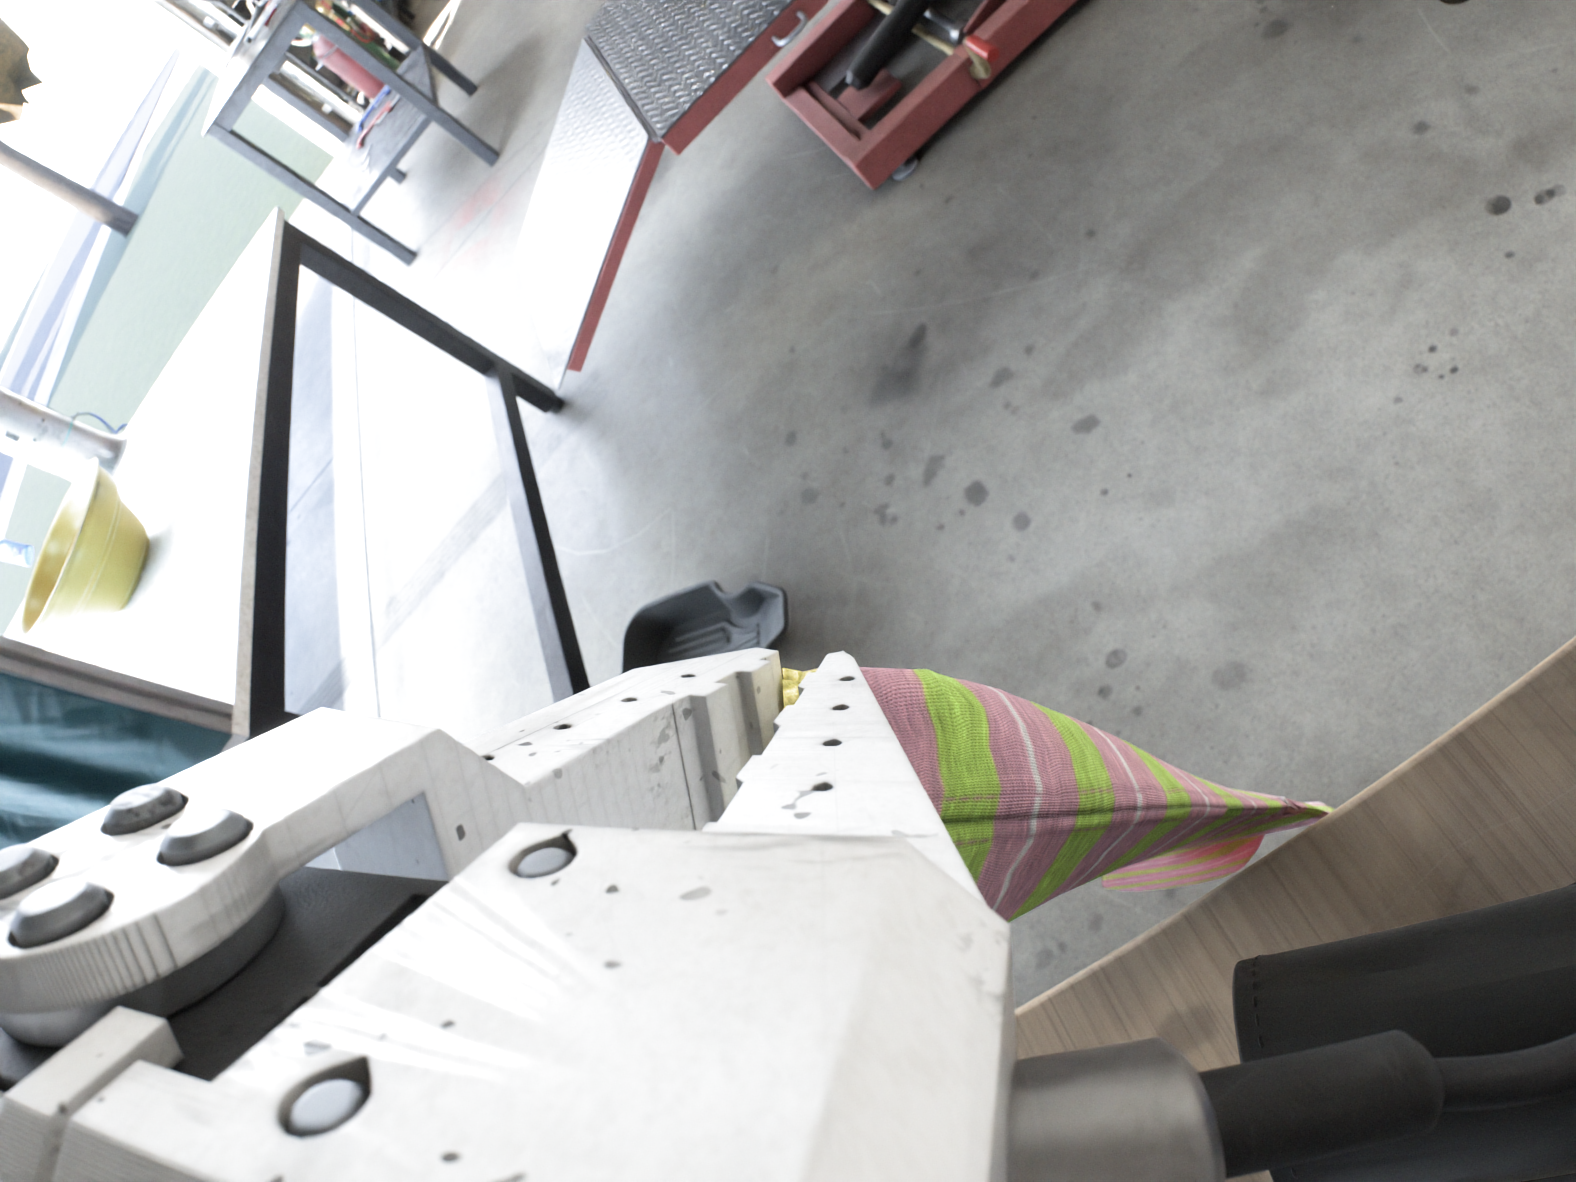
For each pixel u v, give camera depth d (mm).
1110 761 165
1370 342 1119
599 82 1773
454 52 4200
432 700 2185
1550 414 954
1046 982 1094
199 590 1168
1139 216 1417
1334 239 1196
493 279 2851
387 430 2946
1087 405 1357
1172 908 1036
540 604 1654
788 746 86
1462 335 1047
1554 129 1043
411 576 2476
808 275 1875
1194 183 1373
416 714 2209
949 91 1691
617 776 92
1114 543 1252
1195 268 1321
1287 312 1206
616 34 1786
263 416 1307
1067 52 1647
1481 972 108
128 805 59
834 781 76
